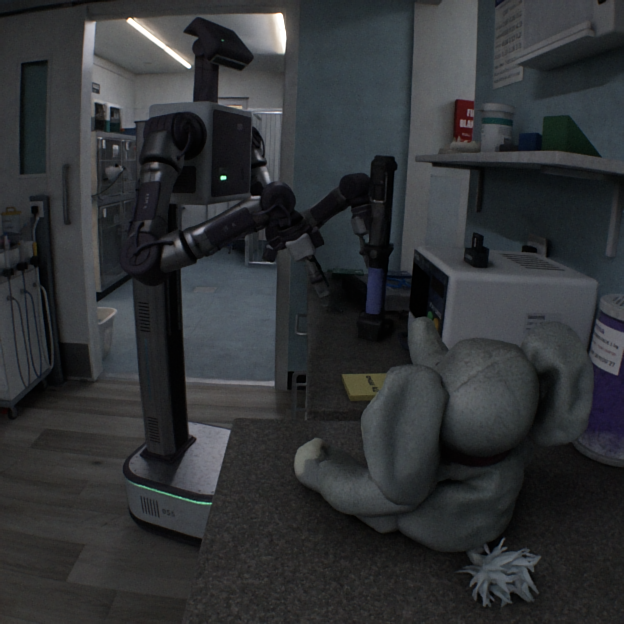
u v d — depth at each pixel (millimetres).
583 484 496
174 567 1447
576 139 665
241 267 5896
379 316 968
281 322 2679
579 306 704
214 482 1510
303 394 2747
